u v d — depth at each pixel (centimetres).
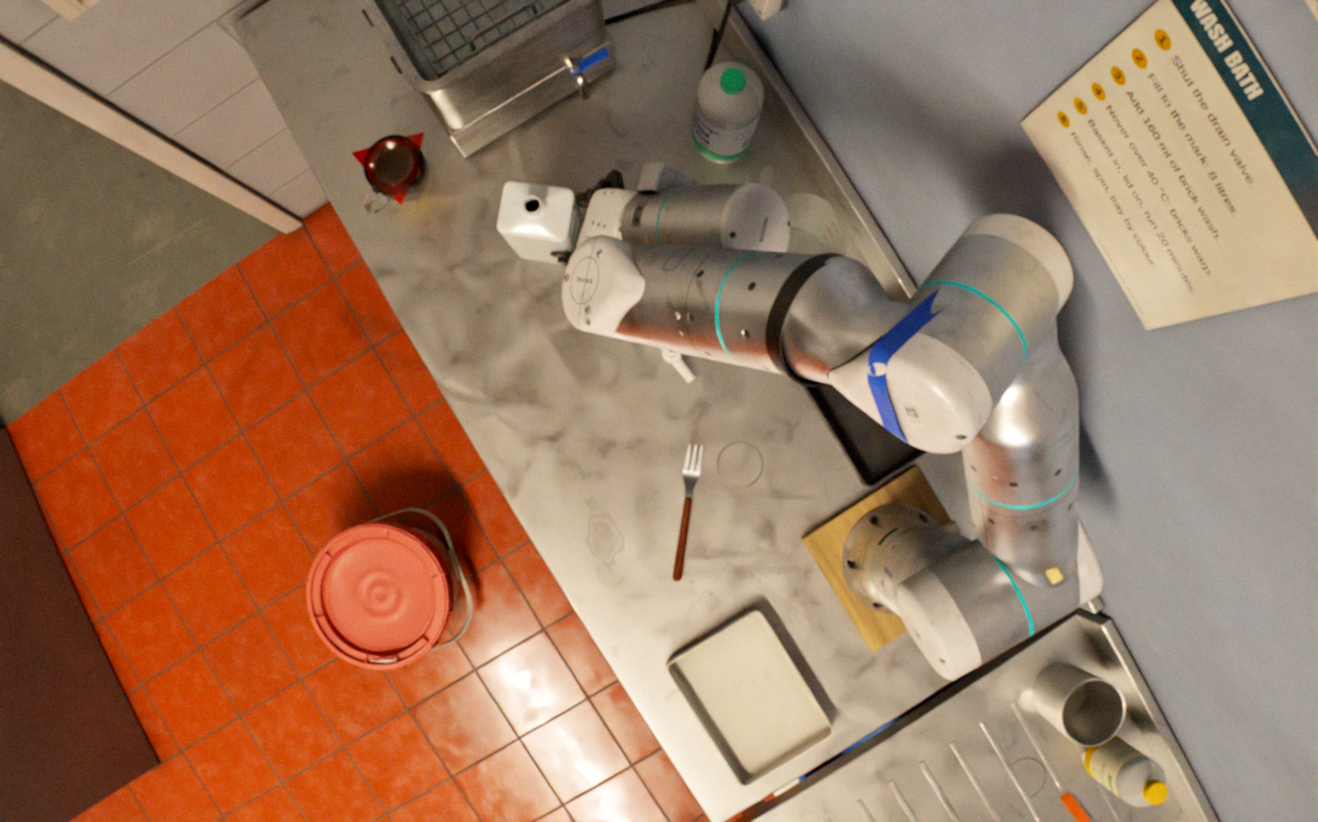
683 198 104.1
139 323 228.2
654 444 137.6
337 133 138.8
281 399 227.7
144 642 225.9
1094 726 129.5
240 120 170.6
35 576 212.2
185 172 172.7
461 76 111.8
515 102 128.8
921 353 65.1
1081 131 70.3
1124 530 107.5
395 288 138.2
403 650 202.4
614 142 138.8
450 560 221.3
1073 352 95.1
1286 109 48.8
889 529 126.3
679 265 86.7
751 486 137.5
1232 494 79.1
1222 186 58.1
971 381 64.8
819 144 129.8
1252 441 71.6
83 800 190.6
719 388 137.8
